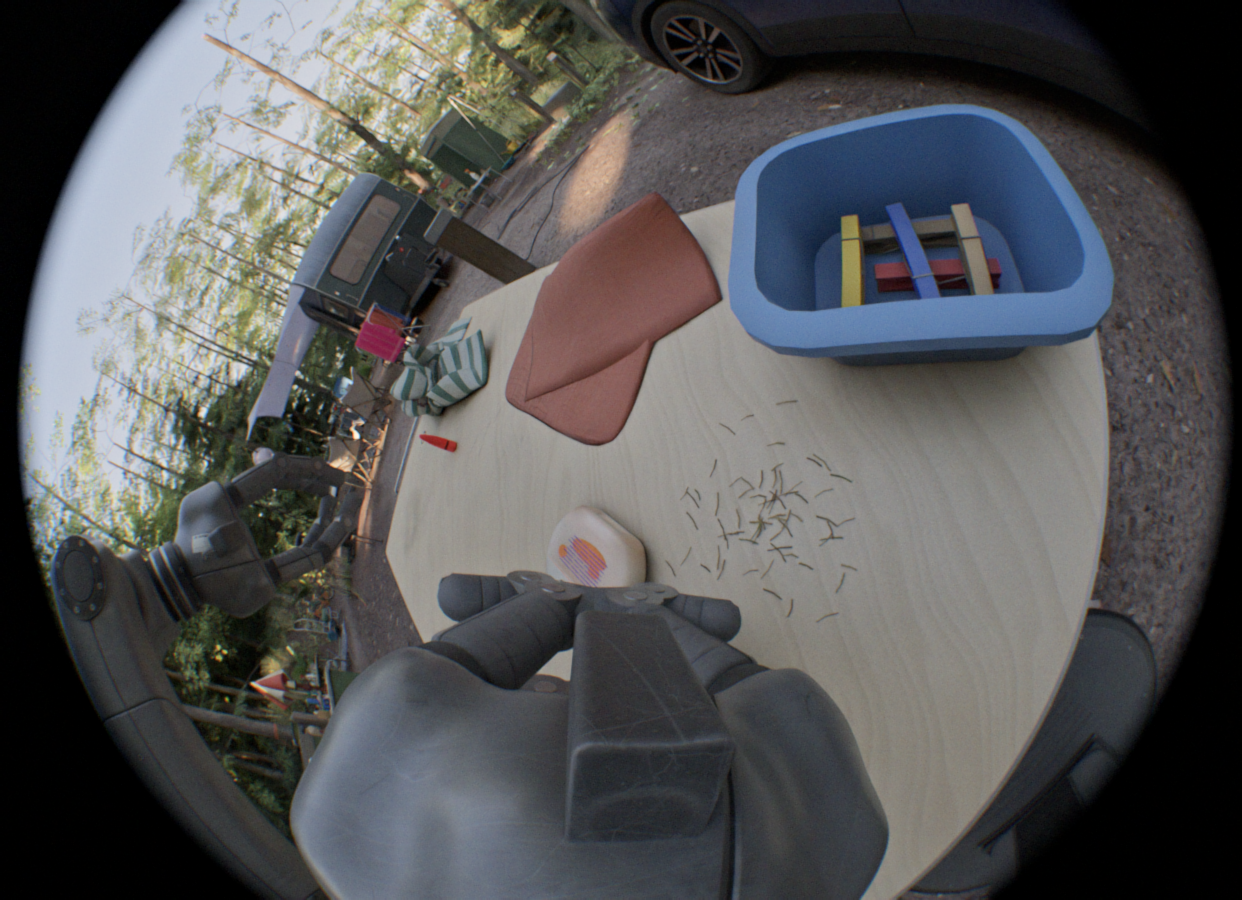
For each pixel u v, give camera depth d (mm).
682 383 241
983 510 100
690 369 240
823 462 161
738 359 216
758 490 181
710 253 263
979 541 97
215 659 4441
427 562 450
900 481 132
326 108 4963
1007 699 57
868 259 167
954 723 70
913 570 115
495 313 552
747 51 1128
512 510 332
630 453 253
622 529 224
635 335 282
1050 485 78
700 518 199
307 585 7569
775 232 159
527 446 348
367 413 4453
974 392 116
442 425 560
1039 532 77
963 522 106
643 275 282
